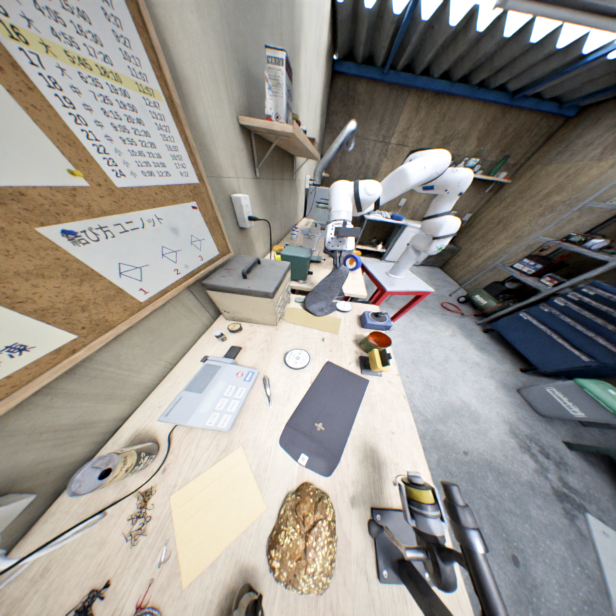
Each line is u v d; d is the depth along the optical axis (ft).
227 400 1.176
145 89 0.789
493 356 4.859
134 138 0.790
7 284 0.553
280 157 2.746
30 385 0.643
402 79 5.332
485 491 2.541
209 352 1.577
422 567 0.802
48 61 0.533
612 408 2.752
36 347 0.642
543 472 2.823
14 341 0.590
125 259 0.867
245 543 0.803
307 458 1.071
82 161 0.651
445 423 3.237
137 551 0.752
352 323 2.171
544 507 2.486
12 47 0.475
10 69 0.480
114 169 0.746
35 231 0.583
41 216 0.588
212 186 1.409
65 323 0.706
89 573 0.700
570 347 3.661
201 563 0.747
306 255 2.059
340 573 0.774
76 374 0.812
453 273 9.176
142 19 0.727
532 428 3.377
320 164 5.375
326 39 3.867
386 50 4.543
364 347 1.755
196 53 1.028
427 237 2.409
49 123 0.562
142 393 1.198
